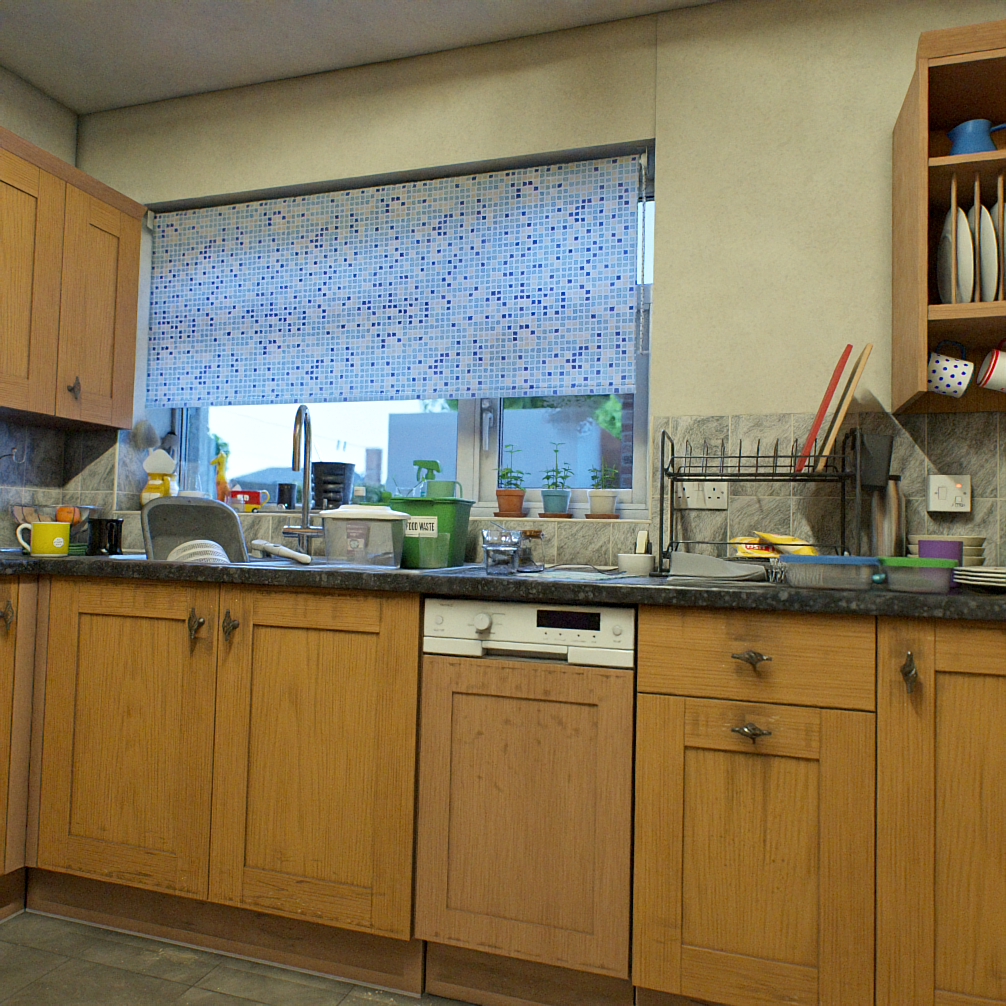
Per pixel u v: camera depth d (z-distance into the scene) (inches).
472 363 89.21
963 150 66.72
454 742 61.92
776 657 54.51
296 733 65.99
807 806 53.72
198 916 70.78
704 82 80.84
